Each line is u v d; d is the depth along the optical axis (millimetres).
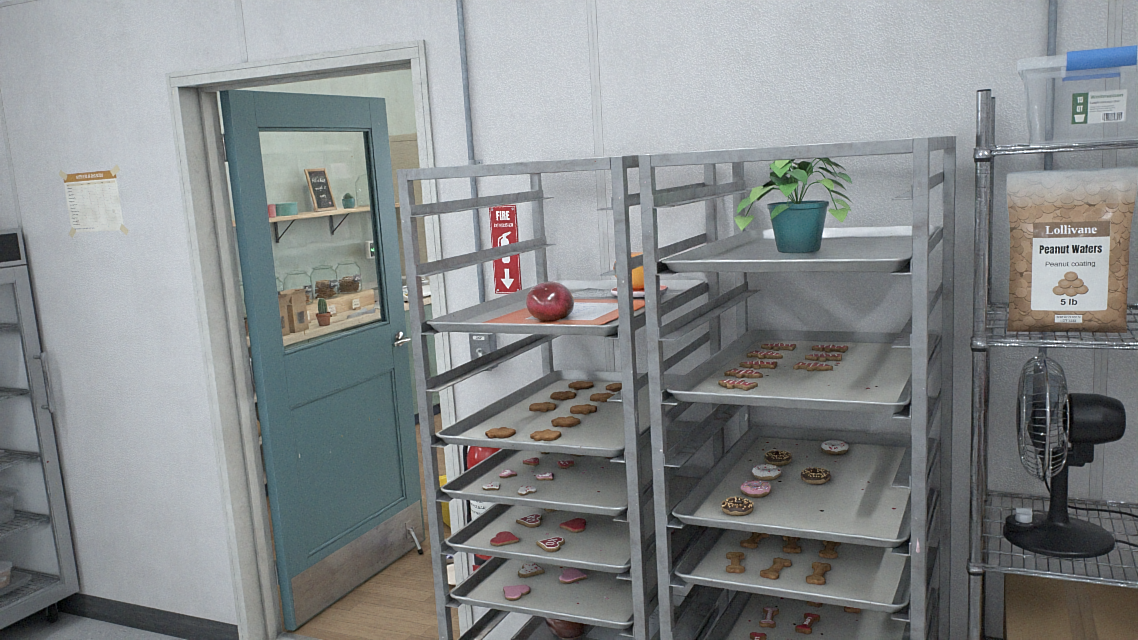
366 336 4050
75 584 3852
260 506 3546
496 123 2707
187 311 3361
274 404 3551
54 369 3726
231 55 3064
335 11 2865
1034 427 1940
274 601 3645
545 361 2690
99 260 3503
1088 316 1788
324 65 2904
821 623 2256
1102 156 2092
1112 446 2192
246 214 3400
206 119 3269
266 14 2975
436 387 2122
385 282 4171
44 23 3394
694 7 2409
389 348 4202
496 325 1998
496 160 2729
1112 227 1756
